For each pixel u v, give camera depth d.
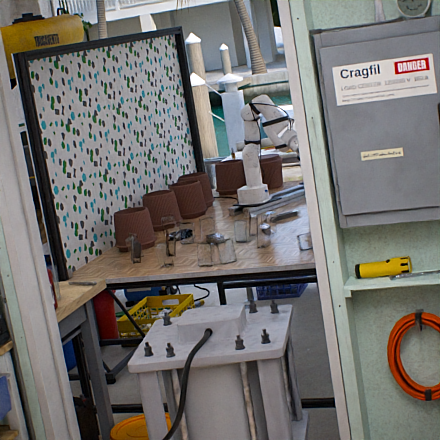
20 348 3.161
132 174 5.106
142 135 5.267
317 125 2.716
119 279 4.184
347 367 2.851
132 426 3.893
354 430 2.889
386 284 2.749
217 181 5.743
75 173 4.526
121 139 5.018
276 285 6.360
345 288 2.787
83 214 4.565
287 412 2.848
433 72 2.578
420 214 2.682
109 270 4.344
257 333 2.941
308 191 2.766
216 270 4.041
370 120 2.655
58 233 4.251
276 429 2.841
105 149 4.837
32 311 3.143
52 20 5.479
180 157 5.746
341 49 2.635
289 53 2.694
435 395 2.848
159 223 4.997
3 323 3.130
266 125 4.997
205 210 5.222
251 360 2.789
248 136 5.160
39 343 3.165
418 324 2.789
